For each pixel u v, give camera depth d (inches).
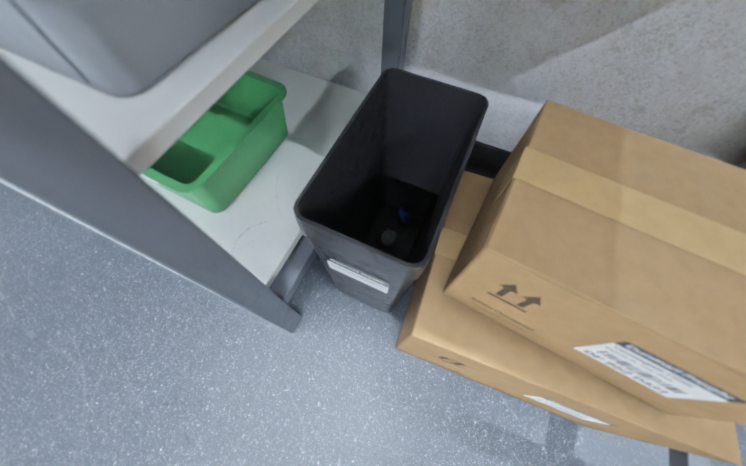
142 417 21.24
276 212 21.55
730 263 10.06
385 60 22.67
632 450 20.77
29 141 4.86
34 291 25.28
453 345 14.81
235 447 20.51
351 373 22.75
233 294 12.78
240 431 20.94
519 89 22.96
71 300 24.98
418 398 22.04
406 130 20.87
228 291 12.31
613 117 21.70
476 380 21.70
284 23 11.49
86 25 7.13
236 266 12.15
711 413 11.31
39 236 27.66
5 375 22.33
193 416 21.31
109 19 7.45
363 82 28.87
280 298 18.24
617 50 18.39
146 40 8.39
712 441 13.12
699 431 13.29
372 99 16.96
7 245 27.19
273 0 11.59
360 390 22.23
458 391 22.29
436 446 20.71
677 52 17.28
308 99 27.11
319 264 26.80
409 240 27.83
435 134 20.07
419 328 15.16
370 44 25.23
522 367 14.39
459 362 17.04
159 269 26.35
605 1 16.81
